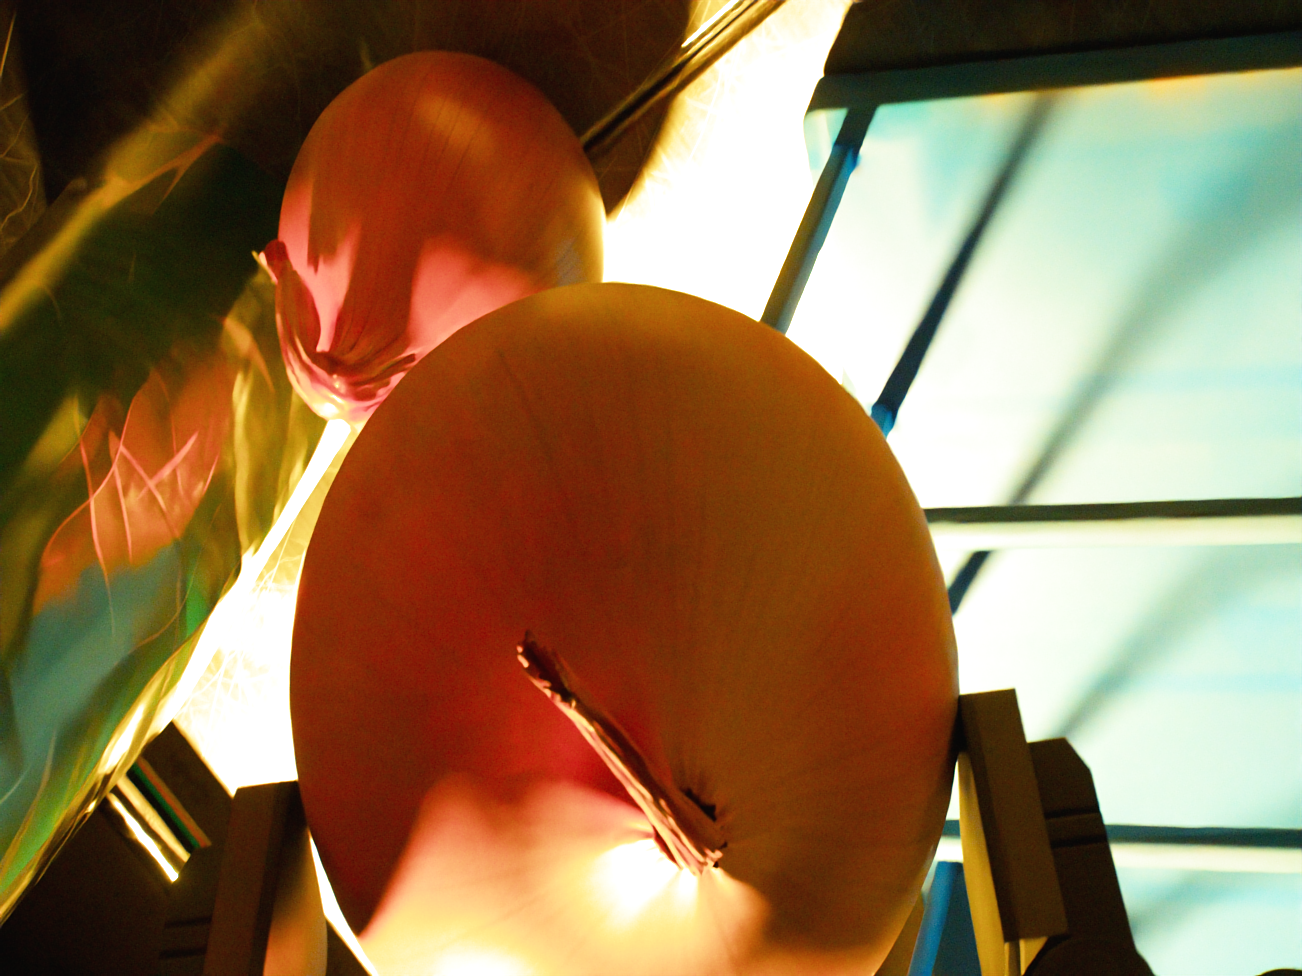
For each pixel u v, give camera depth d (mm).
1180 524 393
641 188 574
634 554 233
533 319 253
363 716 241
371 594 242
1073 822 247
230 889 249
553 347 248
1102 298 529
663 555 233
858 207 538
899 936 660
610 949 235
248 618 681
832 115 529
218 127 605
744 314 263
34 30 608
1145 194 514
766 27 544
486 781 233
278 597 673
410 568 240
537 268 520
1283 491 537
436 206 512
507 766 232
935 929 597
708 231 574
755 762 230
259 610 678
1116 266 524
